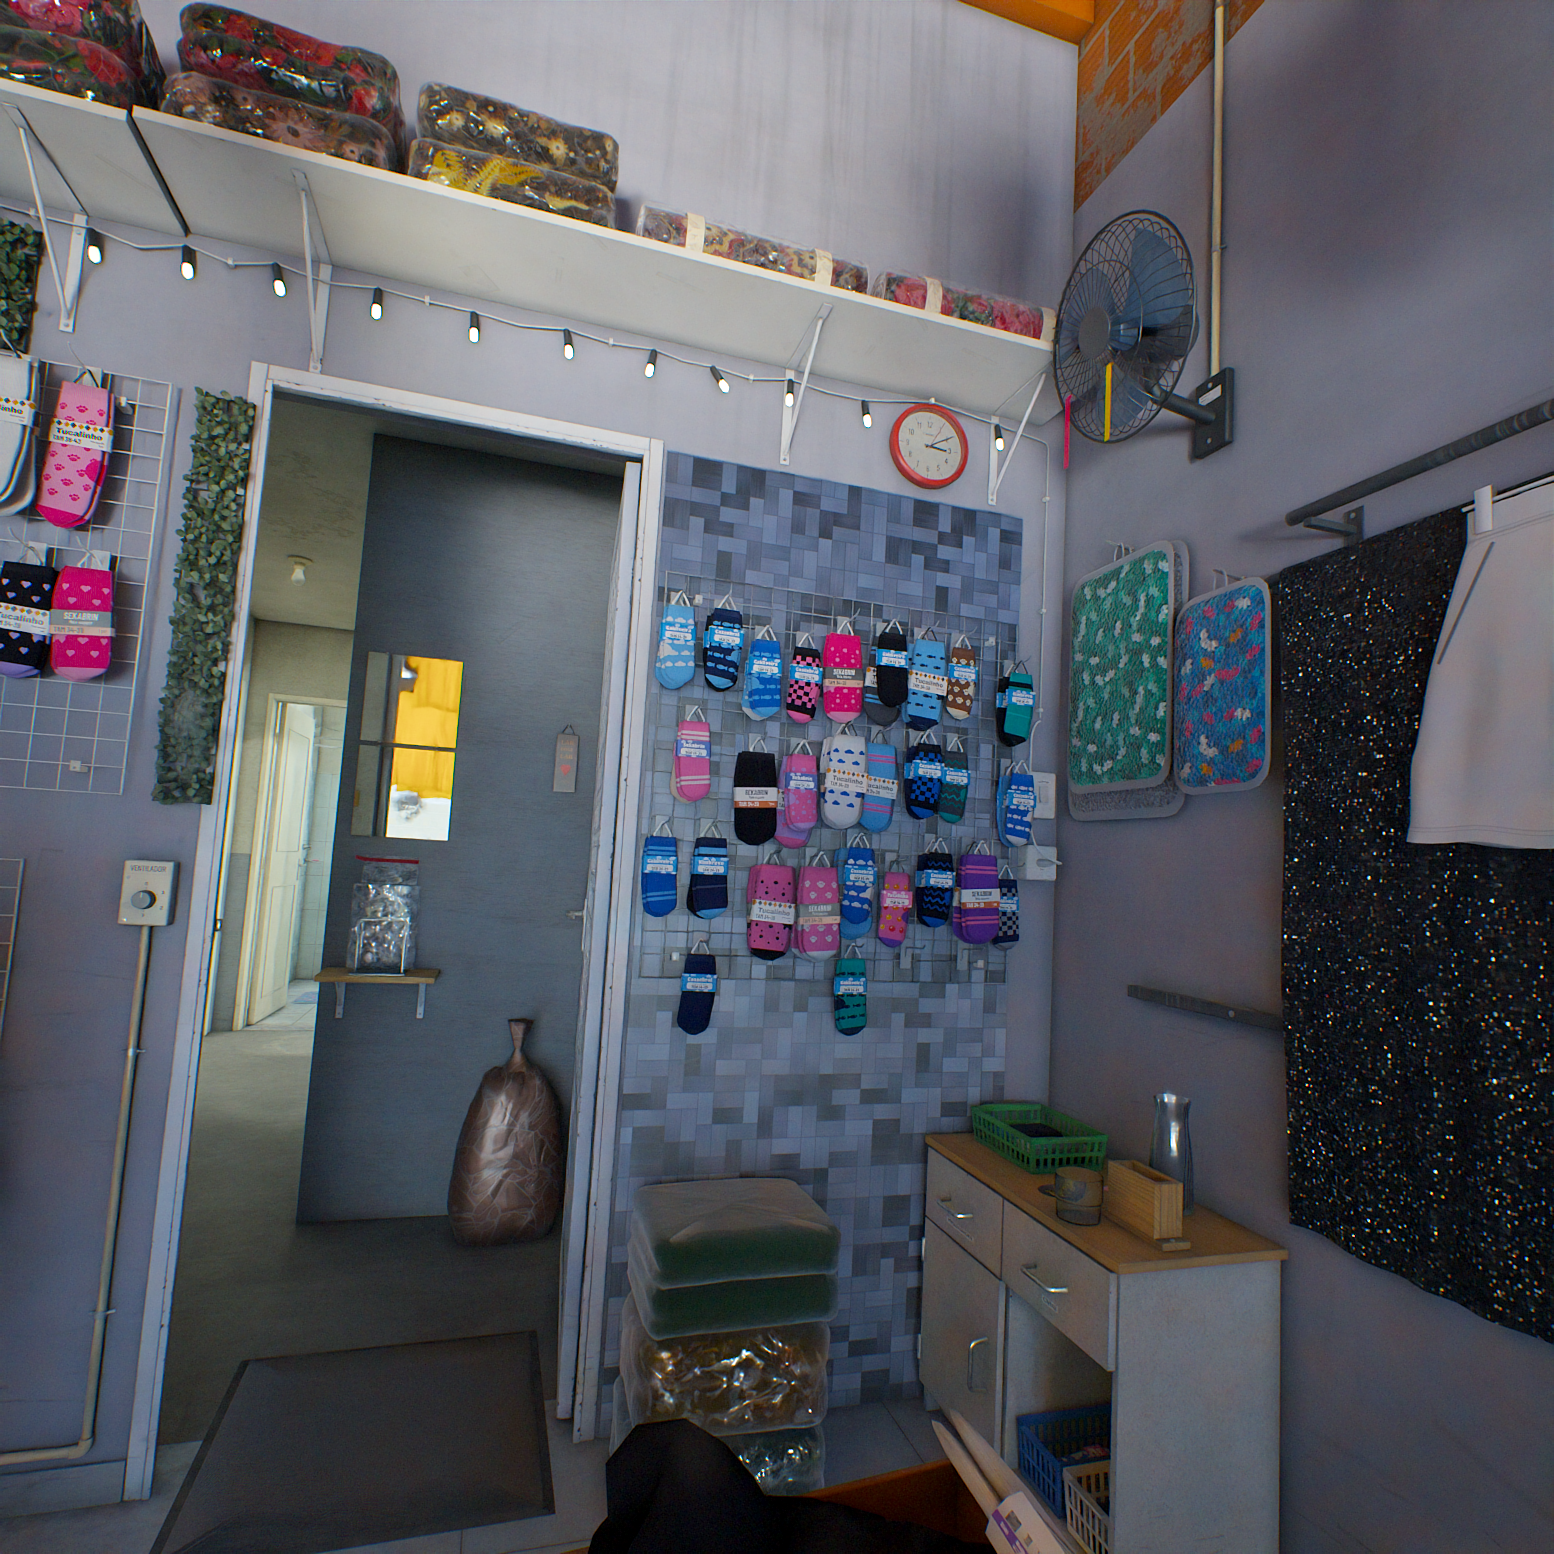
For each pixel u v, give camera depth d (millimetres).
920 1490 562
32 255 1695
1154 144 2123
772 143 2177
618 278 1848
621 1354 1753
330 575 4698
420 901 2982
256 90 1614
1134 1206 1559
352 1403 1913
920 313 1923
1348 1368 1416
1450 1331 1274
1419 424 1428
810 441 2153
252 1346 2117
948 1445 489
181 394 1759
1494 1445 1209
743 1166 1981
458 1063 2983
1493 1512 1204
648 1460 444
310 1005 6527
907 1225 2085
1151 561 1950
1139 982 1944
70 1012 1637
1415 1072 1305
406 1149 2919
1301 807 1524
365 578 3000
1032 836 2159
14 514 1636
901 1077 2106
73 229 1720
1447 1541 1256
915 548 2213
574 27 2049
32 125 1515
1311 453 1623
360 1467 1718
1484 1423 1223
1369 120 1562
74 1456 1577
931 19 2338
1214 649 1725
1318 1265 1481
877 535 2184
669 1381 1555
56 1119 1620
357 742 2958
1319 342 1625
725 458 2086
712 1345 1594
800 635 2080
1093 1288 1482
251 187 1648
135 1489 1610
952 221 2315
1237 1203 1648
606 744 2014
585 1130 1942
